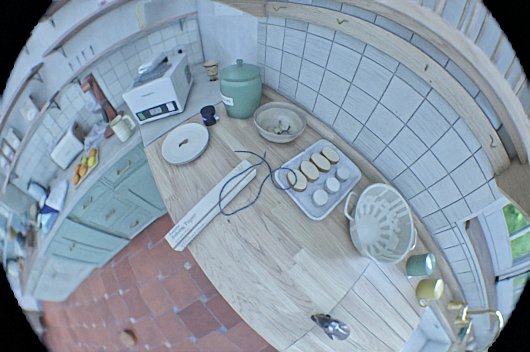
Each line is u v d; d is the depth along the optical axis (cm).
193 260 113.7
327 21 27.1
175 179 48.7
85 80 30.8
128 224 93.9
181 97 62.7
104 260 84.4
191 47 83.6
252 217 44.4
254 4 32.1
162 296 93.6
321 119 57.8
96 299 68.8
